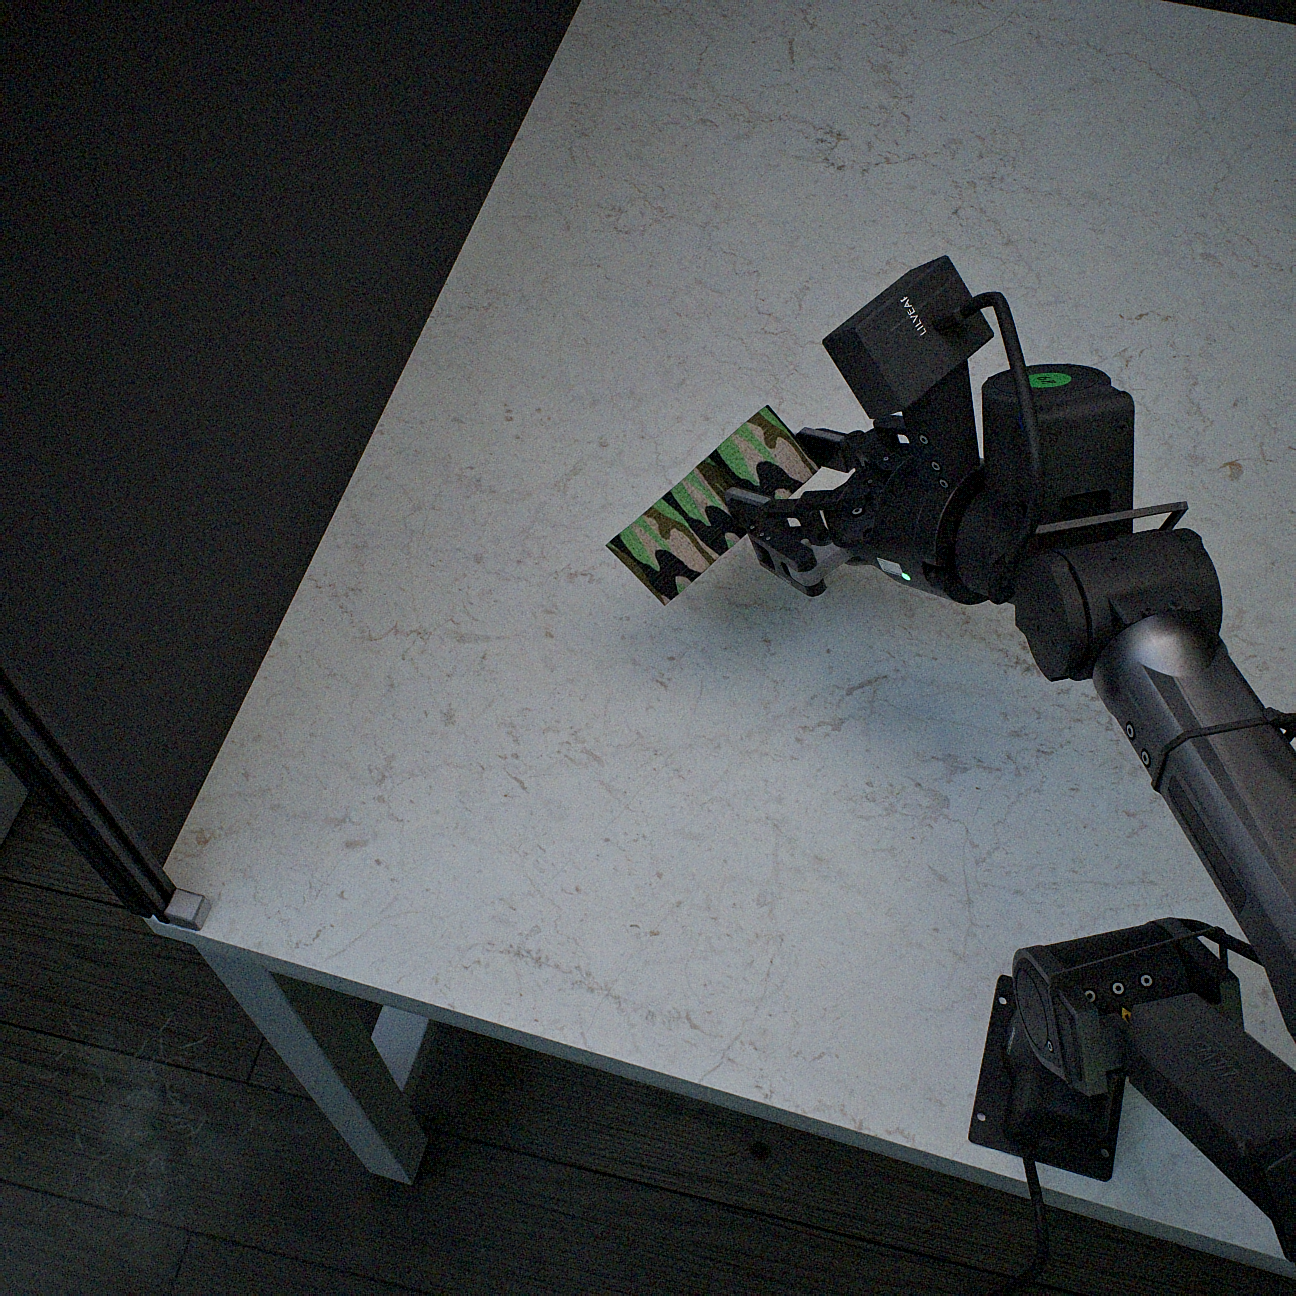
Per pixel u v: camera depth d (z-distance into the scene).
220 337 0.846
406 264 1.097
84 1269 1.612
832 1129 0.884
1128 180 1.243
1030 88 1.297
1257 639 1.030
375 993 0.926
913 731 0.996
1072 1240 1.626
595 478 1.096
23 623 0.724
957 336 0.725
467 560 1.062
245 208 0.837
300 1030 1.128
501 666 1.020
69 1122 1.687
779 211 1.227
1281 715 0.608
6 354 0.658
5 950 1.784
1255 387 1.137
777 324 1.168
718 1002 0.907
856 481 0.851
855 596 1.047
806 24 1.338
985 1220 1.636
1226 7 1.341
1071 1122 0.801
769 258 1.202
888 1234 1.629
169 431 0.816
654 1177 1.658
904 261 1.200
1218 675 0.627
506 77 1.208
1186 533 0.676
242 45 0.789
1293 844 0.564
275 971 0.995
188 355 0.816
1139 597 0.653
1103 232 1.215
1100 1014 0.753
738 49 1.322
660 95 1.293
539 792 0.975
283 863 0.951
